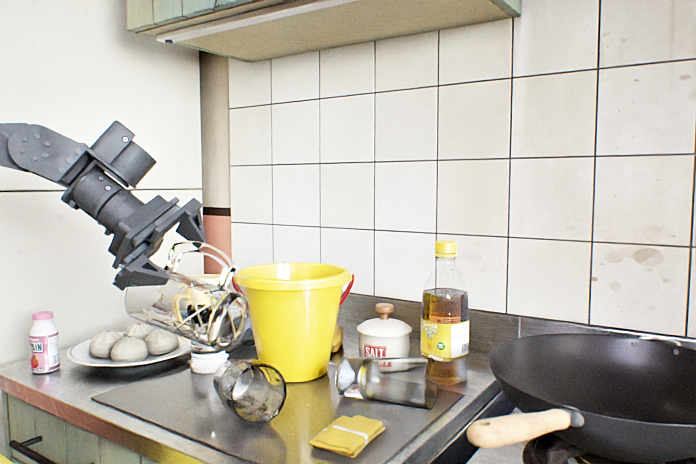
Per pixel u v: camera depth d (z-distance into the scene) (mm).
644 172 903
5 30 1037
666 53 872
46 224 1121
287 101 1320
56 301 1146
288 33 1111
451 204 1100
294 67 1300
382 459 649
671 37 866
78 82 1163
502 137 1032
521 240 1026
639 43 893
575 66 951
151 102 1317
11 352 1074
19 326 1085
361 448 668
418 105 1126
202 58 1486
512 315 1047
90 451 836
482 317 1072
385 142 1176
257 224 1404
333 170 1257
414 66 1125
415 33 1111
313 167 1290
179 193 1400
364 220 1219
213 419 759
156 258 1350
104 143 688
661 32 874
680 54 861
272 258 1383
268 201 1377
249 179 1408
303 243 1323
